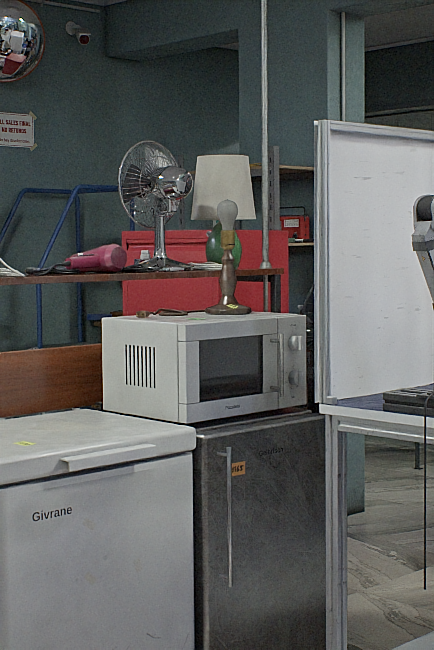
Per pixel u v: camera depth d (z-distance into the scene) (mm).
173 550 2601
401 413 2450
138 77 6229
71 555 2398
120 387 2891
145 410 2821
